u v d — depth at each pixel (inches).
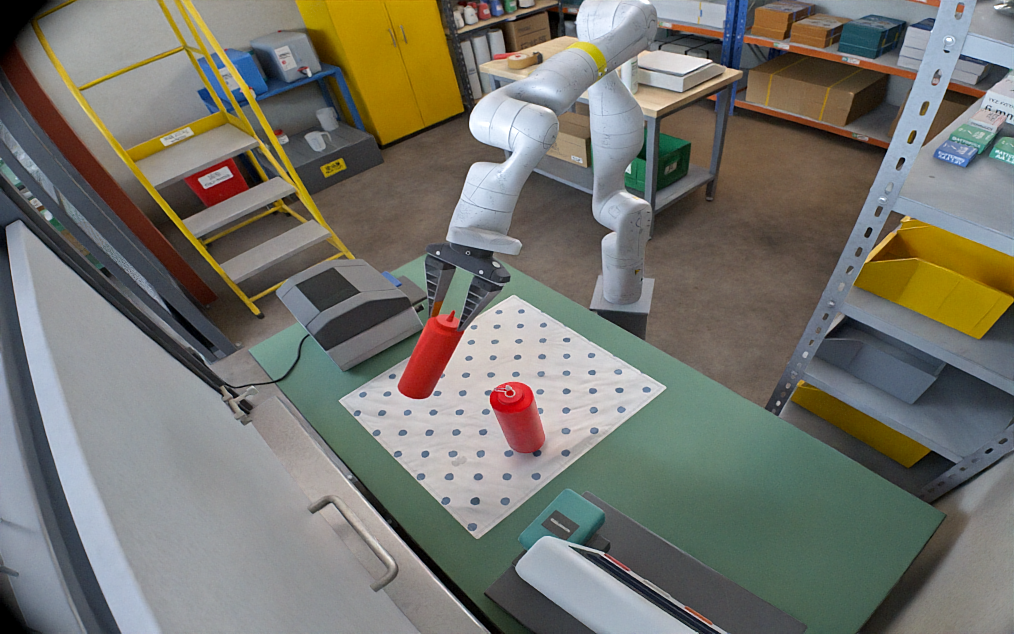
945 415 41.42
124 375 20.88
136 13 100.08
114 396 17.91
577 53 26.36
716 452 36.92
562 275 101.36
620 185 42.07
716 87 86.76
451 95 148.33
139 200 126.37
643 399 40.66
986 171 30.23
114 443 14.79
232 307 105.17
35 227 23.38
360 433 41.18
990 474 36.43
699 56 139.31
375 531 32.65
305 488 35.28
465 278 53.09
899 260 34.50
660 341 87.18
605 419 39.75
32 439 13.15
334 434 41.35
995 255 34.41
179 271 98.40
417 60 134.73
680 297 93.88
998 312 31.53
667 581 30.41
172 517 14.28
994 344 33.46
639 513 34.43
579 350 44.81
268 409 40.47
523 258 106.25
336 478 35.62
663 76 83.54
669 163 101.77
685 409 39.68
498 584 31.32
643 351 44.05
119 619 9.38
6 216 22.43
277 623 14.23
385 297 43.20
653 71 84.22
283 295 44.60
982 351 33.19
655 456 37.22
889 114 124.84
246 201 98.05
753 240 102.86
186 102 119.77
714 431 38.11
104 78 84.36
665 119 142.78
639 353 43.94
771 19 115.60
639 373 42.45
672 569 30.88
